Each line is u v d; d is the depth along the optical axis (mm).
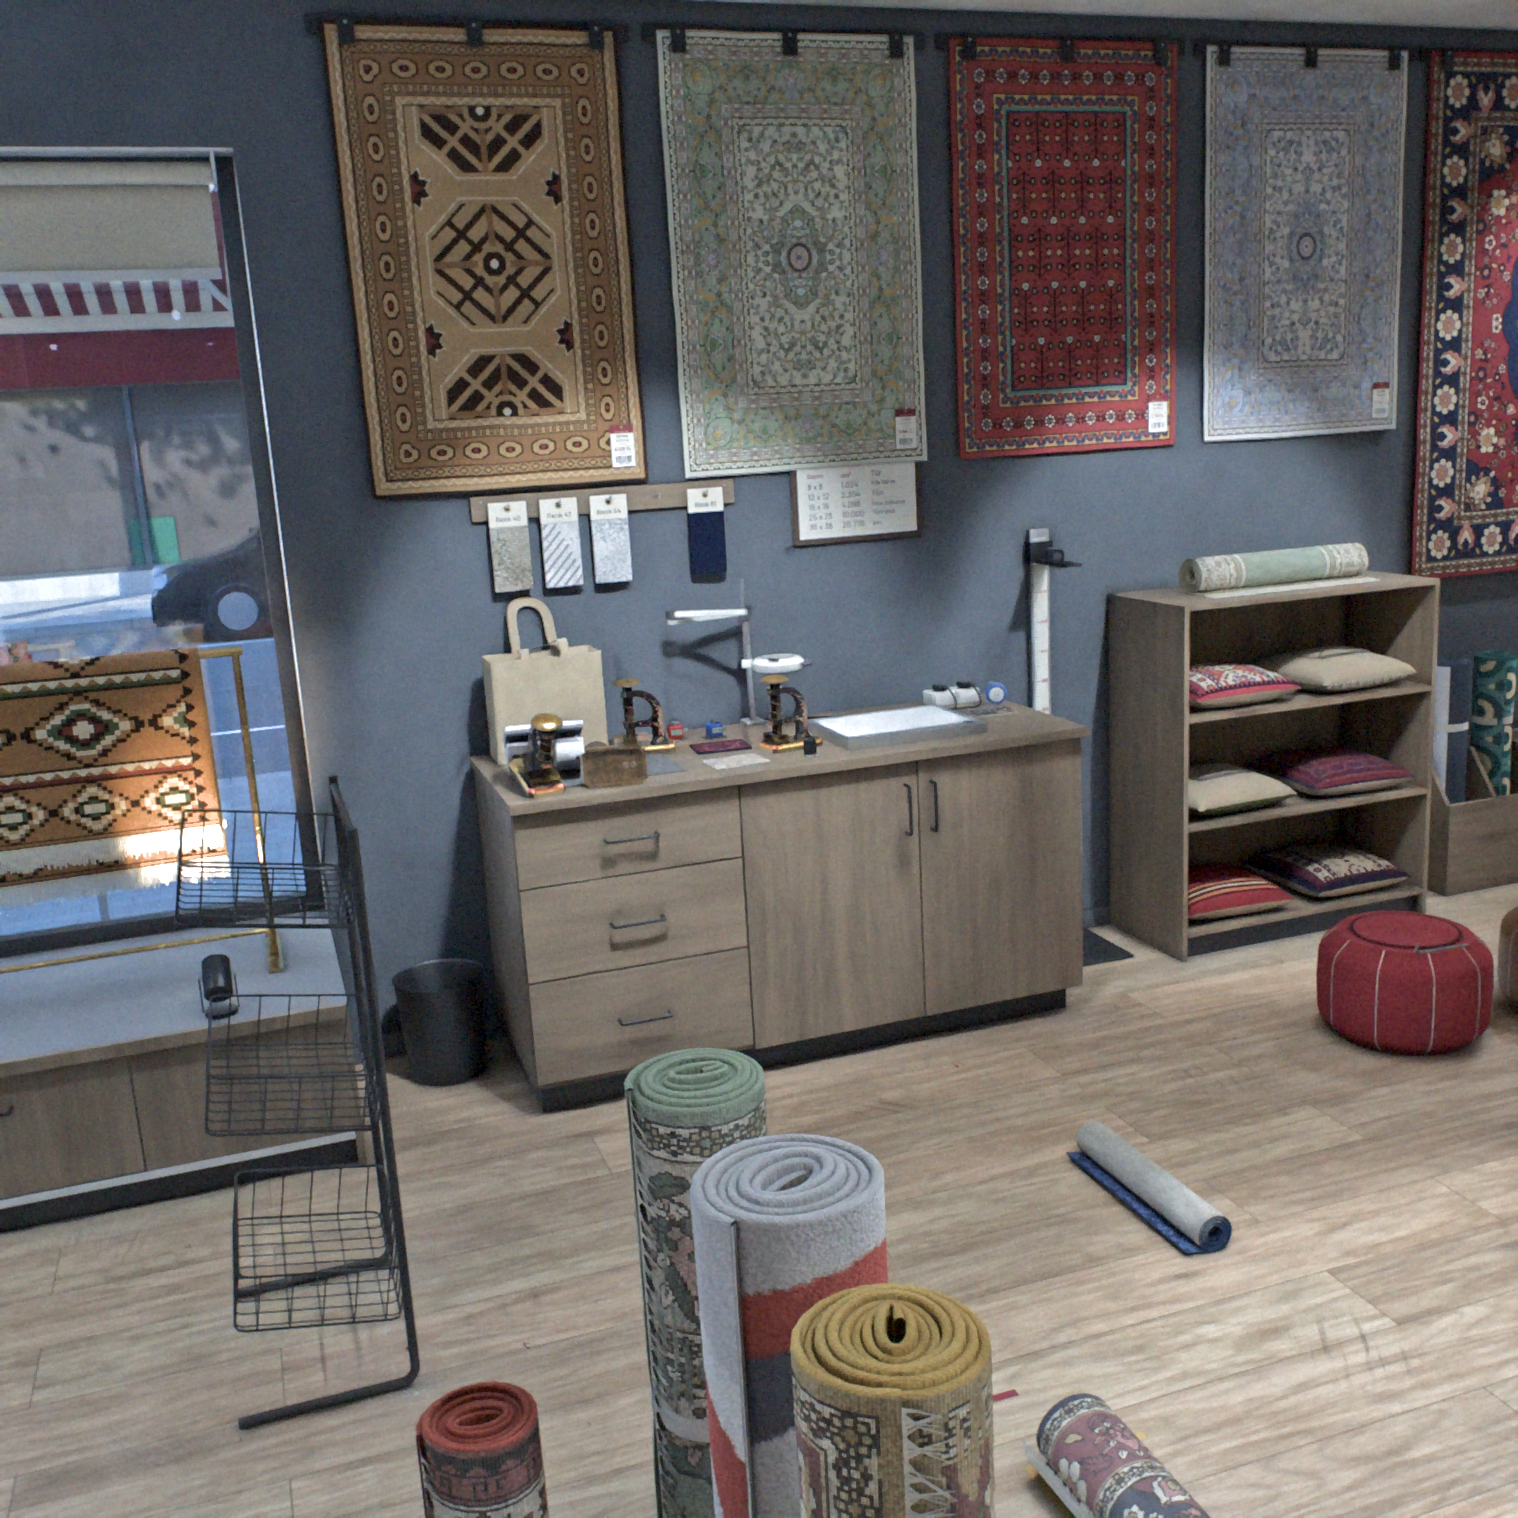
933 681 4965
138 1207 3746
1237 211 4995
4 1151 3591
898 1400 993
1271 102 4962
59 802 3896
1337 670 5001
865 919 4286
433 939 4564
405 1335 3149
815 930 4239
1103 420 4967
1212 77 4875
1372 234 5187
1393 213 5201
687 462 4532
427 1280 3350
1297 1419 2739
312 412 4169
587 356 4368
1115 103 4772
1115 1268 3246
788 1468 1259
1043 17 4663
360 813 4420
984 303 4751
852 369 4650
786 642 4766
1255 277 5063
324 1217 3647
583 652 4467
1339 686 4994
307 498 4207
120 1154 3683
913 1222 3475
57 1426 2917
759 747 4324
